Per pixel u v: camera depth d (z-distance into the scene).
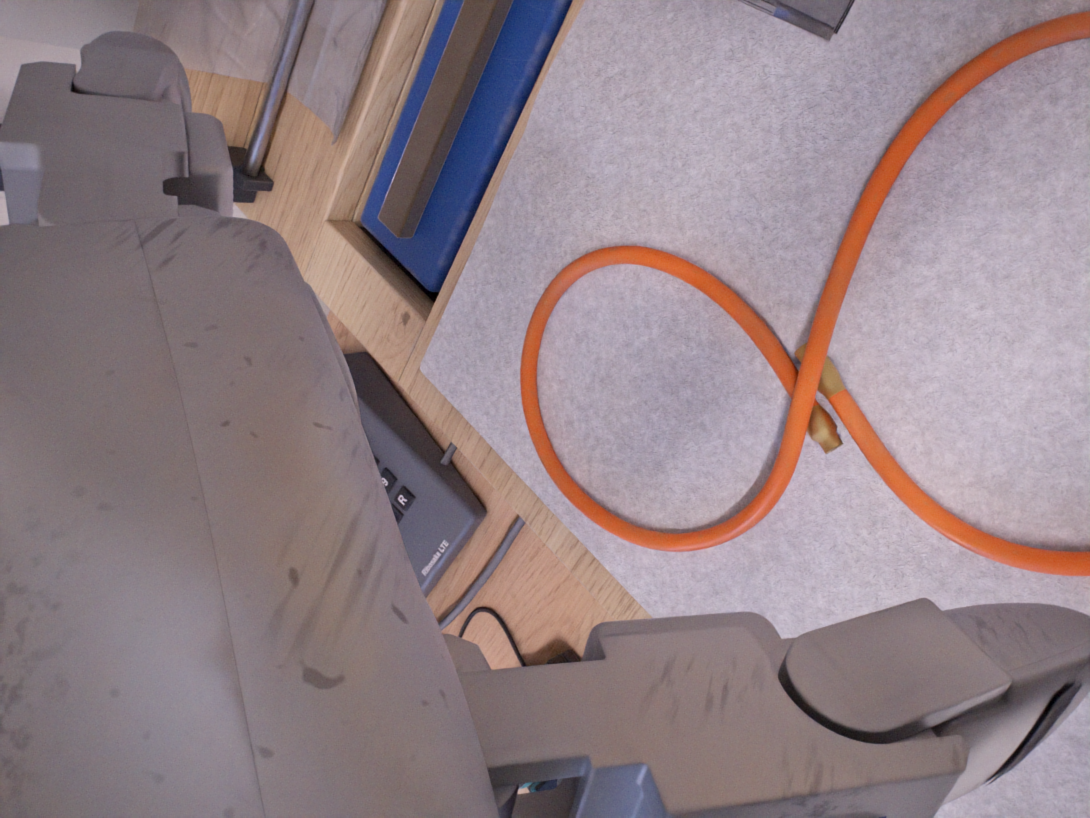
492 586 0.752
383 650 0.071
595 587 0.514
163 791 0.060
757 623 0.112
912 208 0.378
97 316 0.081
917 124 0.364
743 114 0.420
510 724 0.089
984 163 0.359
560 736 0.088
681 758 0.089
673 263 0.441
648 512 0.480
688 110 0.436
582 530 0.510
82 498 0.067
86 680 0.061
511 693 0.092
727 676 0.099
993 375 0.364
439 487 0.735
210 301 0.086
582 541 0.511
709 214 0.435
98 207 0.101
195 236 0.094
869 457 0.391
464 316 0.547
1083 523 0.353
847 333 0.400
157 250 0.091
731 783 0.087
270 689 0.065
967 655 0.108
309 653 0.067
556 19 0.502
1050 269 0.349
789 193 0.410
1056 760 0.368
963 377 0.371
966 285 0.368
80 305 0.081
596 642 0.105
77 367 0.075
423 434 0.765
